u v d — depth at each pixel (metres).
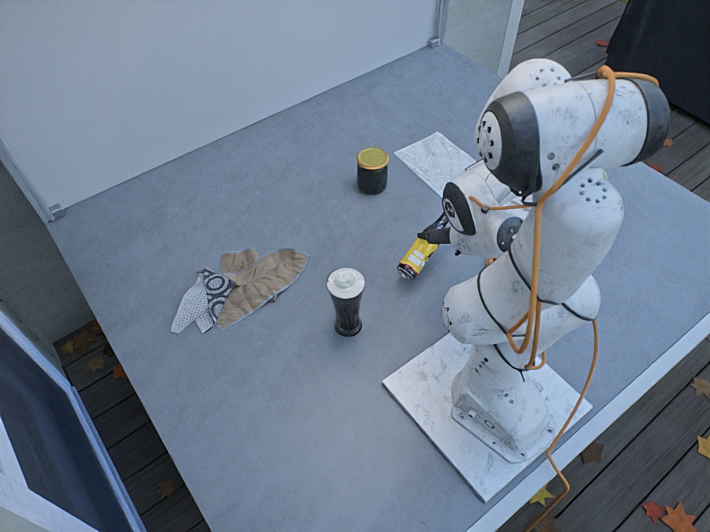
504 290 0.783
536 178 0.621
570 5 3.910
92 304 1.338
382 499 1.039
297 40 1.665
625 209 1.489
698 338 1.240
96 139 1.474
